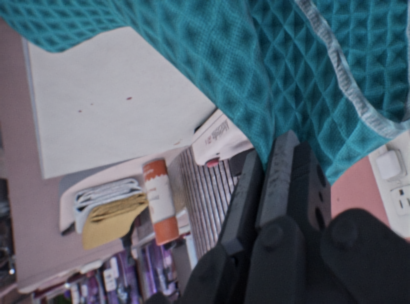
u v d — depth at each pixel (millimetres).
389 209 469
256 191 101
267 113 110
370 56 135
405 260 53
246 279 85
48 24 180
